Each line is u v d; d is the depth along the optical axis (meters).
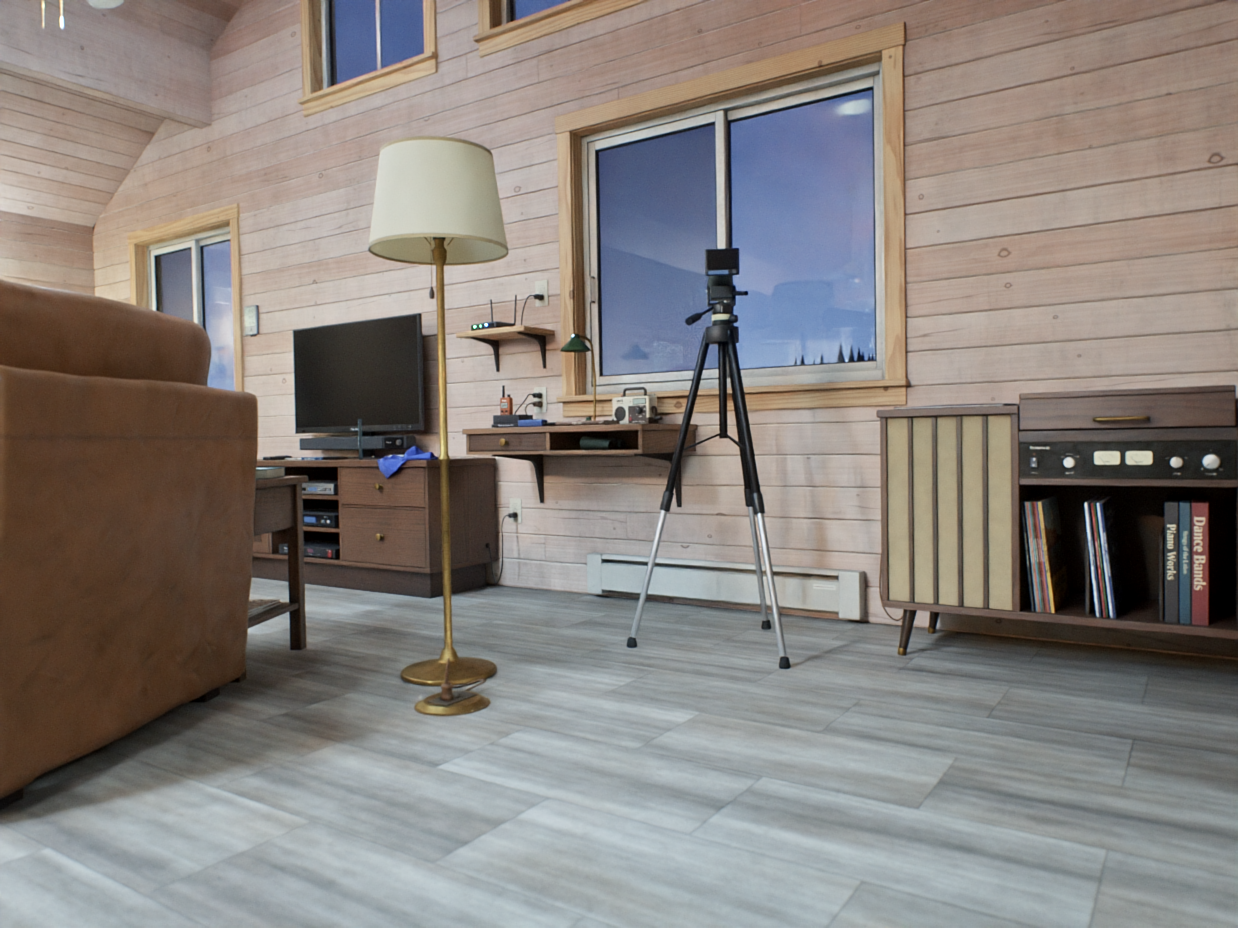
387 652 2.892
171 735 2.097
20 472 1.619
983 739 1.971
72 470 1.748
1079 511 2.800
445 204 2.401
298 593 2.937
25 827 1.600
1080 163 2.795
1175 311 2.667
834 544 3.279
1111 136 2.746
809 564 3.335
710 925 1.239
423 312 4.420
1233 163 2.579
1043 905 1.275
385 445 4.356
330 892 1.349
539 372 4.021
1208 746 1.902
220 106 5.301
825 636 3.010
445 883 1.370
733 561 3.510
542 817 1.604
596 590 3.800
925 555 2.663
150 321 2.166
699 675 2.544
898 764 1.830
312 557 4.269
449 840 1.518
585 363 3.958
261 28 5.061
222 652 2.353
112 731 1.919
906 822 1.556
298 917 1.279
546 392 4.001
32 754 1.692
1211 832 1.497
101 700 1.887
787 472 3.372
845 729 2.054
